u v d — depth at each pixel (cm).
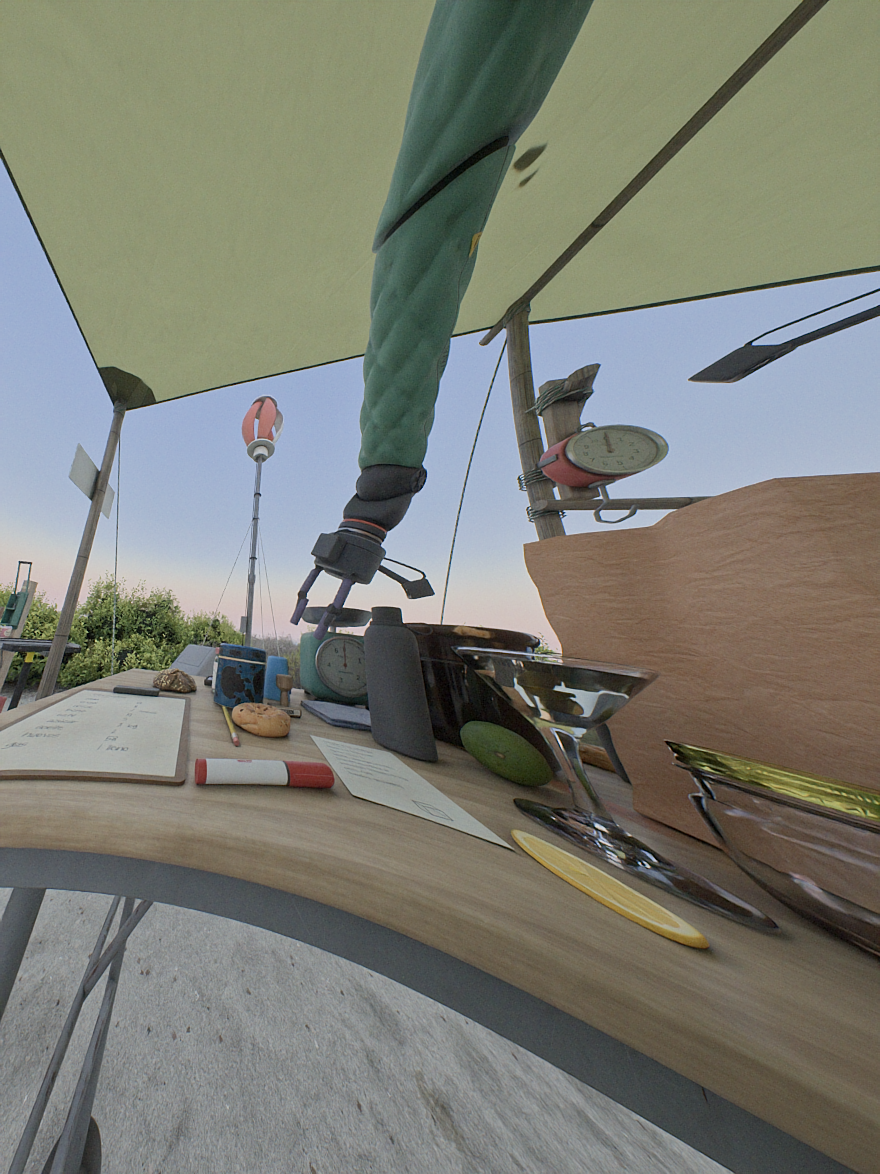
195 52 63.6
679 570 36.5
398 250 26.9
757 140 102.7
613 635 39.0
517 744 36.0
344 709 54.8
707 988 18.0
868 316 35.1
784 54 96.8
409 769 32.8
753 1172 17.5
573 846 26.3
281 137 72.3
